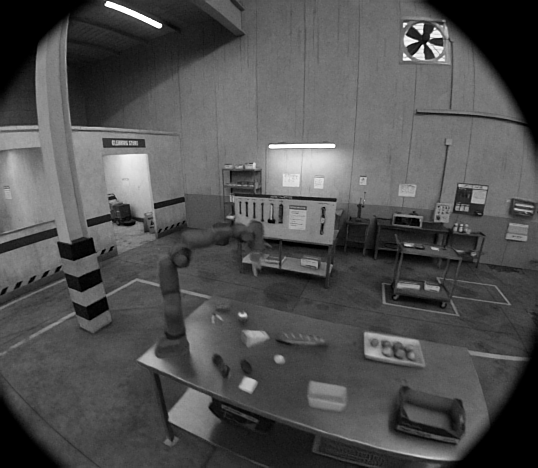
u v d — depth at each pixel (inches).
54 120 97.52
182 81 261.24
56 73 93.25
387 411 47.29
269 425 67.70
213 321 76.61
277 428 67.87
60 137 101.39
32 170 185.78
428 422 43.65
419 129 193.14
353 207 232.78
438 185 199.56
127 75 286.03
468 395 48.19
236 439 64.82
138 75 280.09
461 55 162.70
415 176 204.84
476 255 195.97
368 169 218.21
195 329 73.63
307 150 233.82
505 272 182.09
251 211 168.44
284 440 64.42
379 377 55.78
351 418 46.50
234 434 66.21
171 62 259.30
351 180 226.55
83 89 320.29
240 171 266.47
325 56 203.35
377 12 176.61
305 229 157.42
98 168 199.73
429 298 142.13
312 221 154.18
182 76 259.47
